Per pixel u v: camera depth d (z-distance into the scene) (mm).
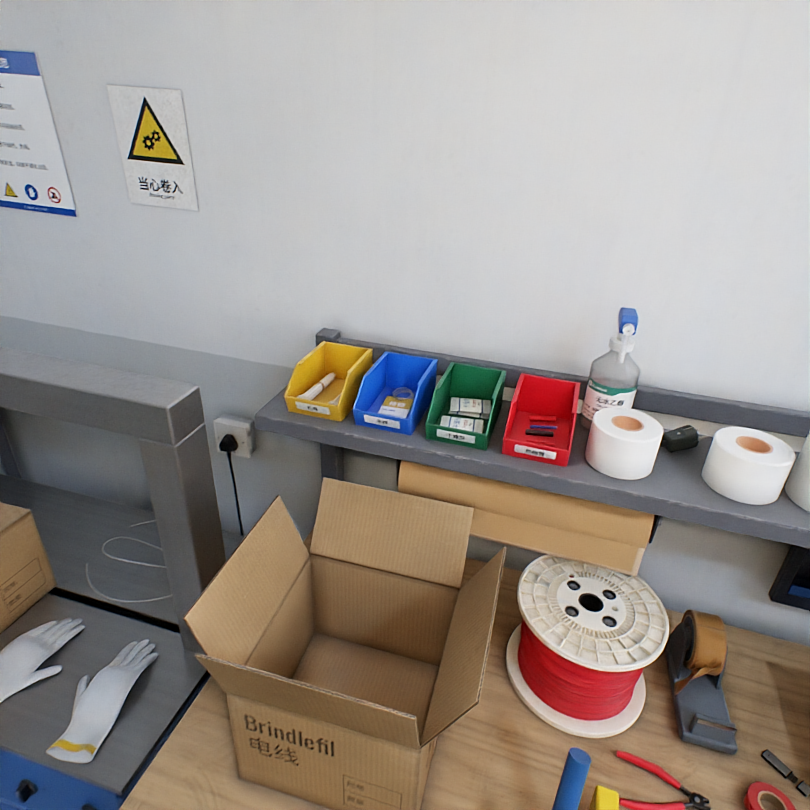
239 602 848
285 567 960
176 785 891
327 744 787
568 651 917
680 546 1169
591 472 871
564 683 963
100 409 902
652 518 905
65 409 927
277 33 960
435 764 928
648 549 1196
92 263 1298
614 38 827
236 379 1326
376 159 1002
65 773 959
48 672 1089
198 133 1081
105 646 1154
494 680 1060
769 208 863
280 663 975
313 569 1046
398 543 998
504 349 1090
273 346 1251
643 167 886
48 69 1116
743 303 931
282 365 1267
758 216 871
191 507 963
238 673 703
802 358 942
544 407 1006
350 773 804
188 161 1110
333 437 954
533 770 927
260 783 887
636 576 1055
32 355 994
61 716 1031
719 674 1035
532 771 925
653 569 1214
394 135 975
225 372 1326
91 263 1299
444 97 926
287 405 988
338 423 968
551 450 864
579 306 1010
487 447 921
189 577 1034
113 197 1202
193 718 980
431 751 900
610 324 1008
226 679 742
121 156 1149
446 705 741
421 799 857
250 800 875
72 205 1239
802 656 1138
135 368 1407
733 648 1145
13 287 1405
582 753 807
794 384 964
